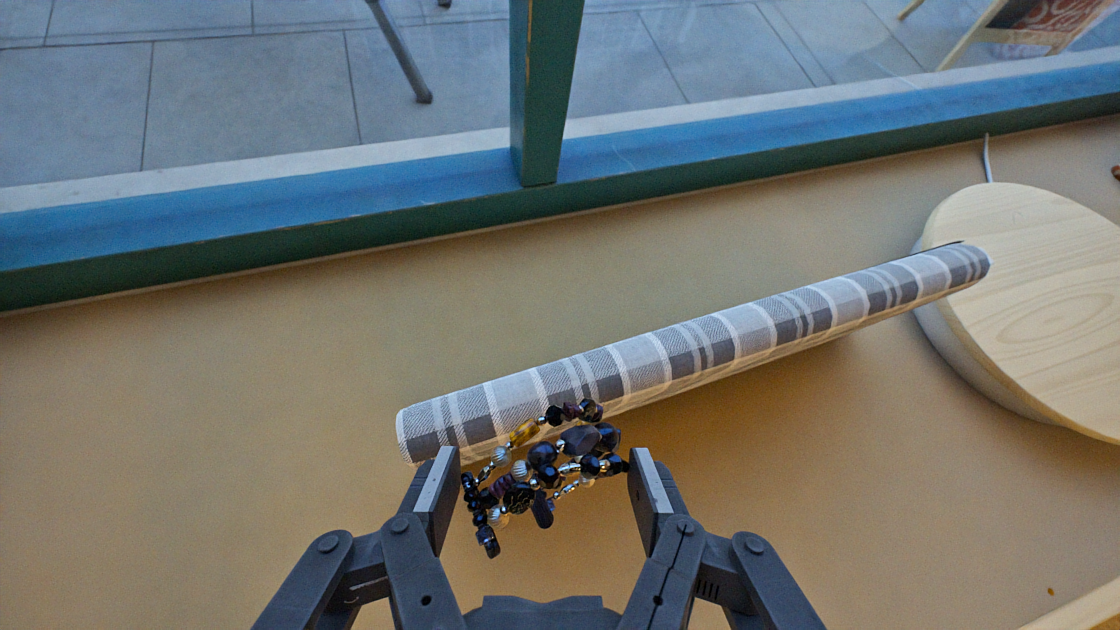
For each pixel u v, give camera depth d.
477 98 1.343
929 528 0.457
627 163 0.537
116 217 0.425
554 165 0.481
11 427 0.398
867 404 0.510
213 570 0.371
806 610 0.094
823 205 0.638
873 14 1.822
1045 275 0.536
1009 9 1.492
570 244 0.556
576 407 0.150
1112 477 0.507
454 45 1.434
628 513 0.428
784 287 0.567
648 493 0.132
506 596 0.098
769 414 0.490
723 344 0.301
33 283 0.414
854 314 0.332
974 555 0.451
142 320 0.452
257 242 0.451
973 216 0.565
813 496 0.457
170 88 1.214
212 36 1.318
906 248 0.621
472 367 0.472
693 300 0.542
